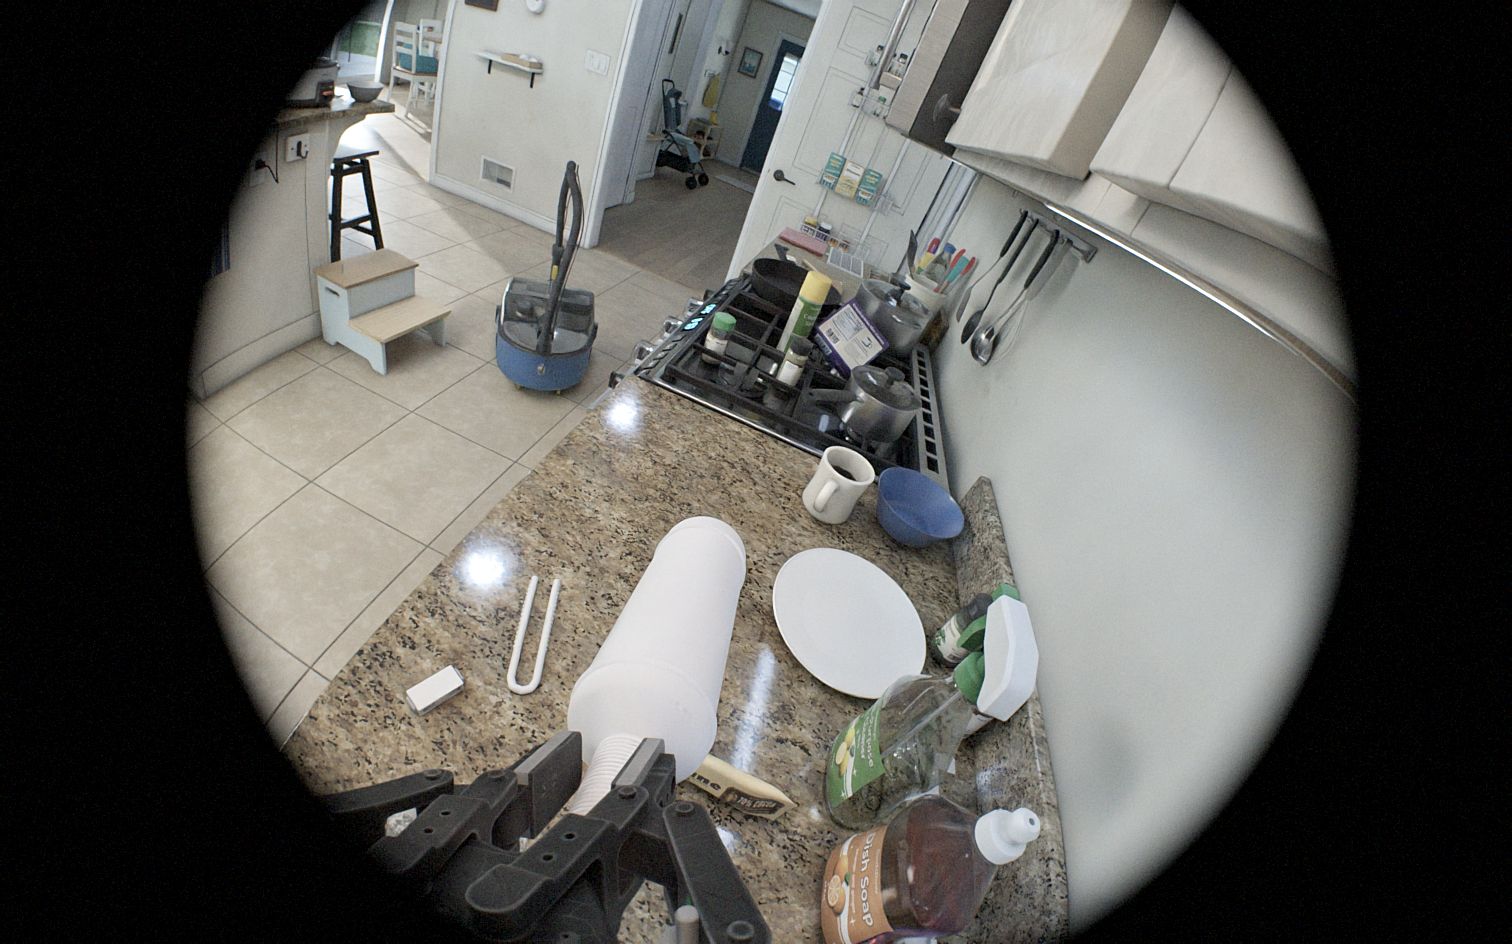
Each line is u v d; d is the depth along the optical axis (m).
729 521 0.703
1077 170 0.198
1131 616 0.448
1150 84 0.128
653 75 3.980
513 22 2.844
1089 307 0.761
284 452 1.462
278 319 1.686
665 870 0.121
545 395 2.169
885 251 3.058
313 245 1.712
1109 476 0.566
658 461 0.746
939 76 0.589
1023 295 1.046
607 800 0.131
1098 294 0.748
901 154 2.752
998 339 1.085
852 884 0.345
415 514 1.505
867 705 0.557
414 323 1.931
